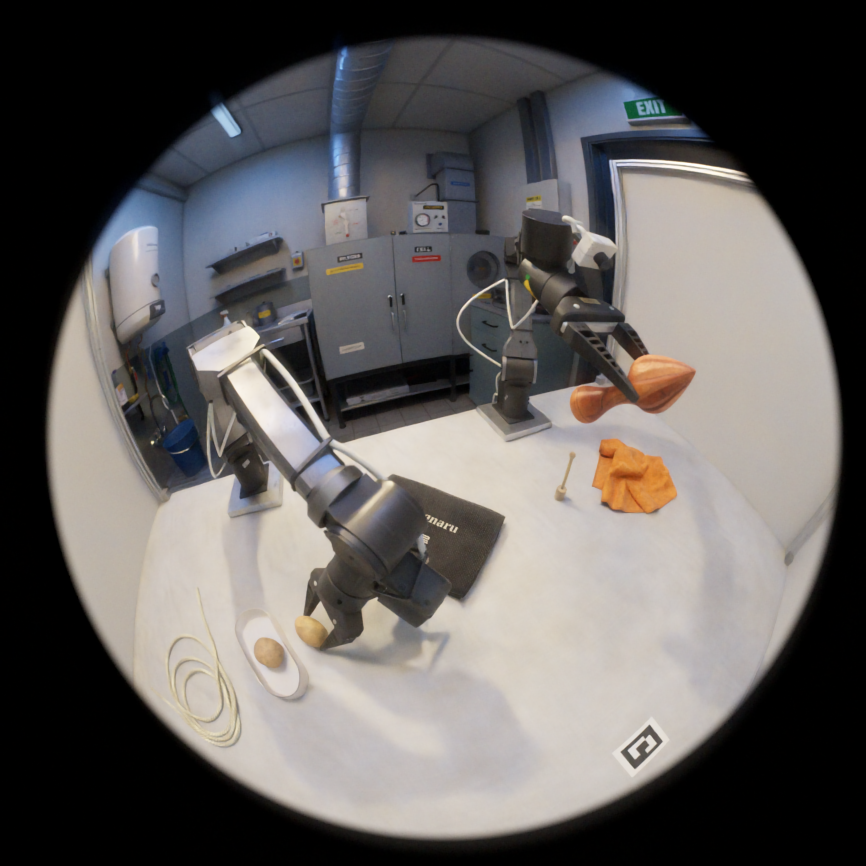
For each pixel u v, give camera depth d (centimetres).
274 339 161.1
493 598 34.3
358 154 107.6
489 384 184.6
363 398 205.3
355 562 17.8
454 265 165.4
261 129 49.2
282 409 19.8
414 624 21.1
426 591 20.3
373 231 184.7
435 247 153.0
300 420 20.1
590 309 21.1
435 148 143.9
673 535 36.9
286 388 189.9
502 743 15.4
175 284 109.8
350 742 14.8
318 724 16.2
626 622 26.8
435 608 19.9
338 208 128.6
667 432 63.7
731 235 18.8
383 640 29.2
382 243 139.9
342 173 112.1
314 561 39.0
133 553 24.2
